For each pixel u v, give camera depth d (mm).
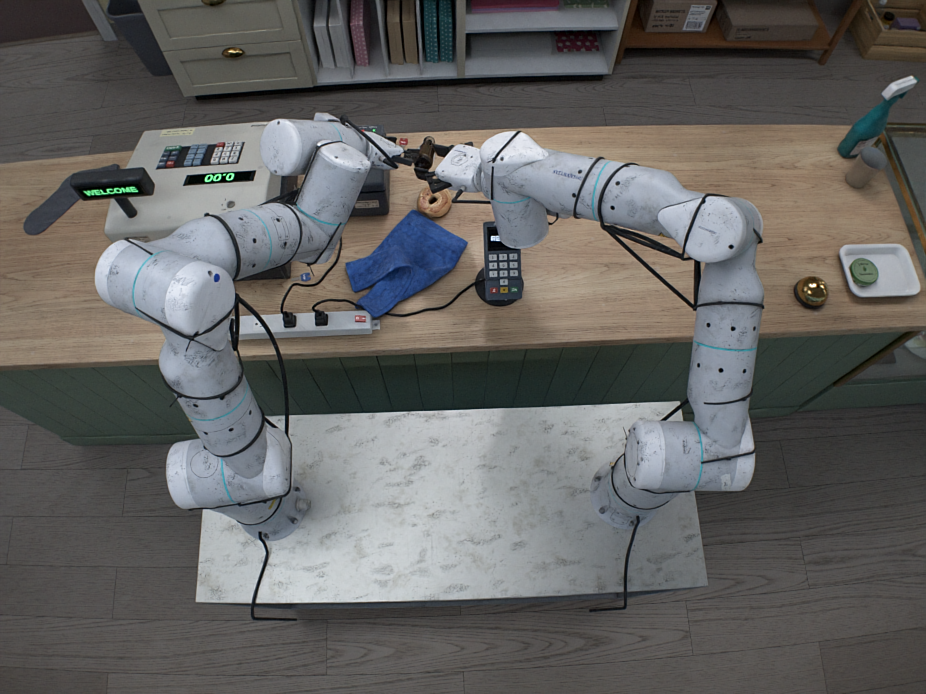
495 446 1516
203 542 1432
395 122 2996
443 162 1417
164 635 2134
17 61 3232
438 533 1439
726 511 2289
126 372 1728
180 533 2273
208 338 848
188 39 2654
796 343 1746
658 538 1429
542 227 1255
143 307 824
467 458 1506
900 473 2329
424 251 1644
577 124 2984
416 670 2095
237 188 1480
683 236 980
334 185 1107
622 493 1284
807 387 2114
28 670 2075
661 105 3030
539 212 1228
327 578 1402
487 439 1523
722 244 948
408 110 3025
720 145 1787
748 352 1040
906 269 1609
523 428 1533
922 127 1773
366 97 3060
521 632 2140
